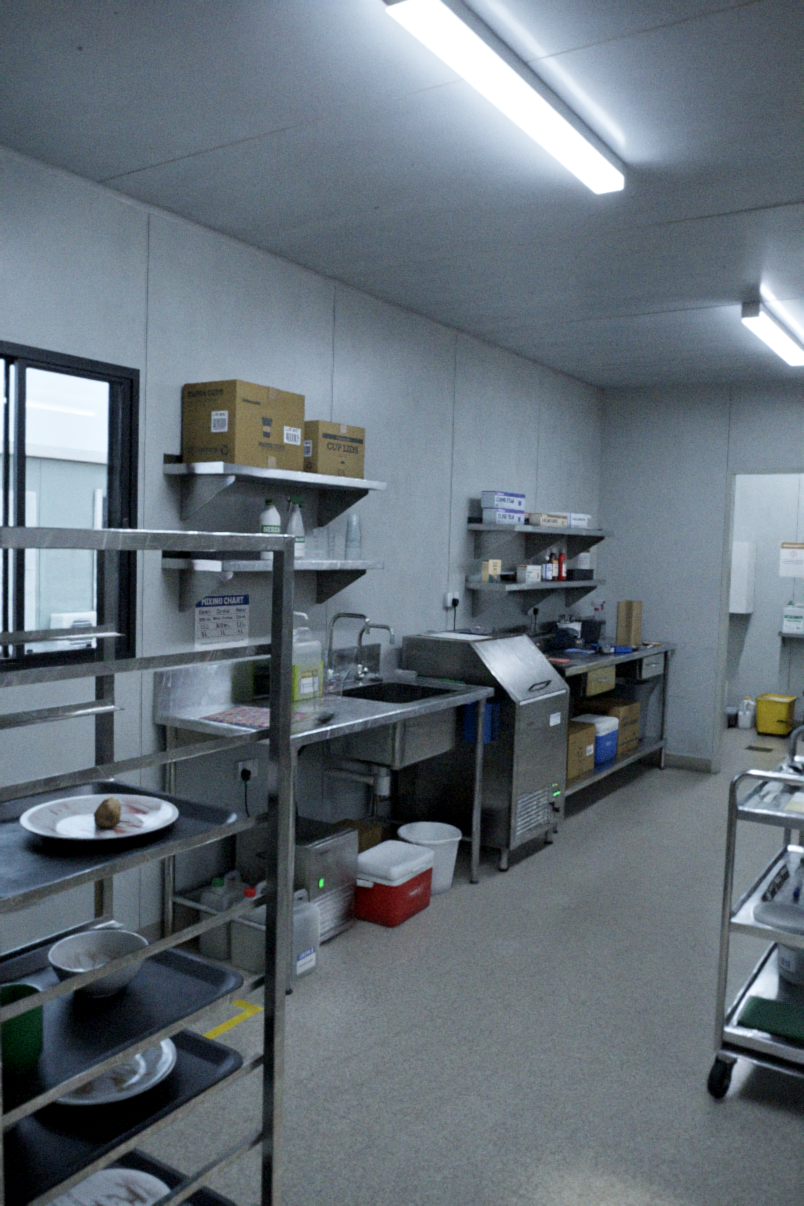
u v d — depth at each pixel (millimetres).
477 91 2384
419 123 2579
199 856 3675
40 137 2731
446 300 4476
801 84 2280
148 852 1244
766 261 3700
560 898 4136
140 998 1424
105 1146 1239
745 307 4316
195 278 3474
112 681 1653
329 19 2067
